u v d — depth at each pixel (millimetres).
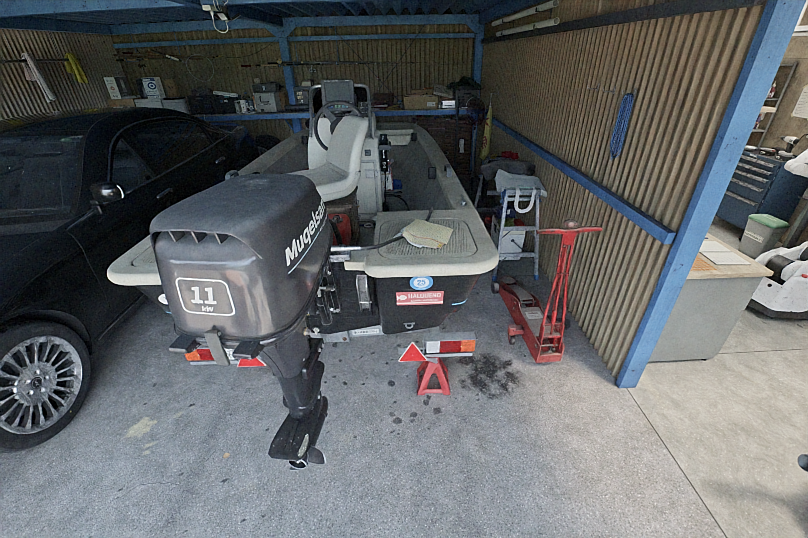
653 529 1538
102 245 2308
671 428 1963
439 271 1410
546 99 3213
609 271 2315
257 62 5541
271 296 871
